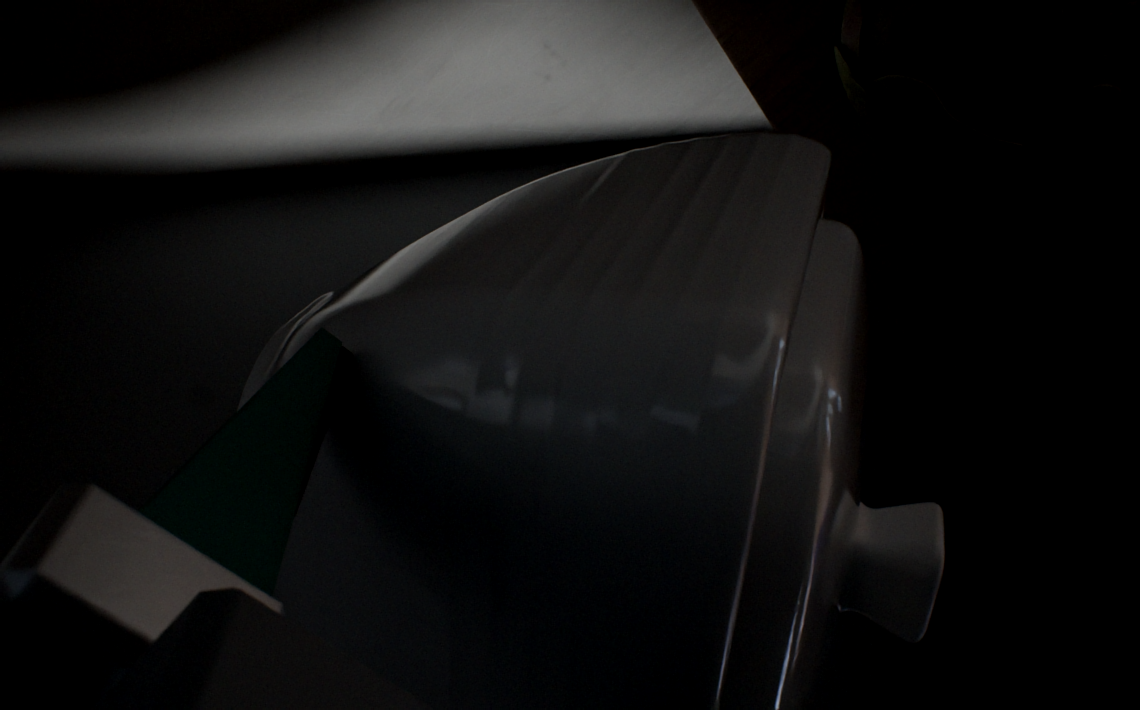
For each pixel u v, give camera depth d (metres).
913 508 0.156
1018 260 0.426
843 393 0.122
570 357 0.110
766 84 0.472
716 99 0.676
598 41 0.496
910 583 0.148
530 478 0.110
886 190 0.451
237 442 0.097
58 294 0.356
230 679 0.050
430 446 0.117
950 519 0.725
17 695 0.067
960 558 0.706
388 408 0.122
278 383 0.111
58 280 0.359
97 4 0.291
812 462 0.114
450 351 0.119
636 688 0.113
